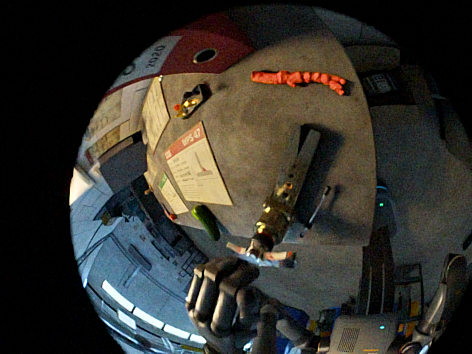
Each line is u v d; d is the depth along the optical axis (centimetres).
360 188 17.0
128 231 246.0
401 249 96.8
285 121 15.4
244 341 8.4
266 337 19.9
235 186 27.9
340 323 34.5
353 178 16.6
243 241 224.6
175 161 31.6
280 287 339.3
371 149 12.8
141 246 289.6
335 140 14.5
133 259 245.0
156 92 15.0
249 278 11.4
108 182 22.3
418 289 117.1
